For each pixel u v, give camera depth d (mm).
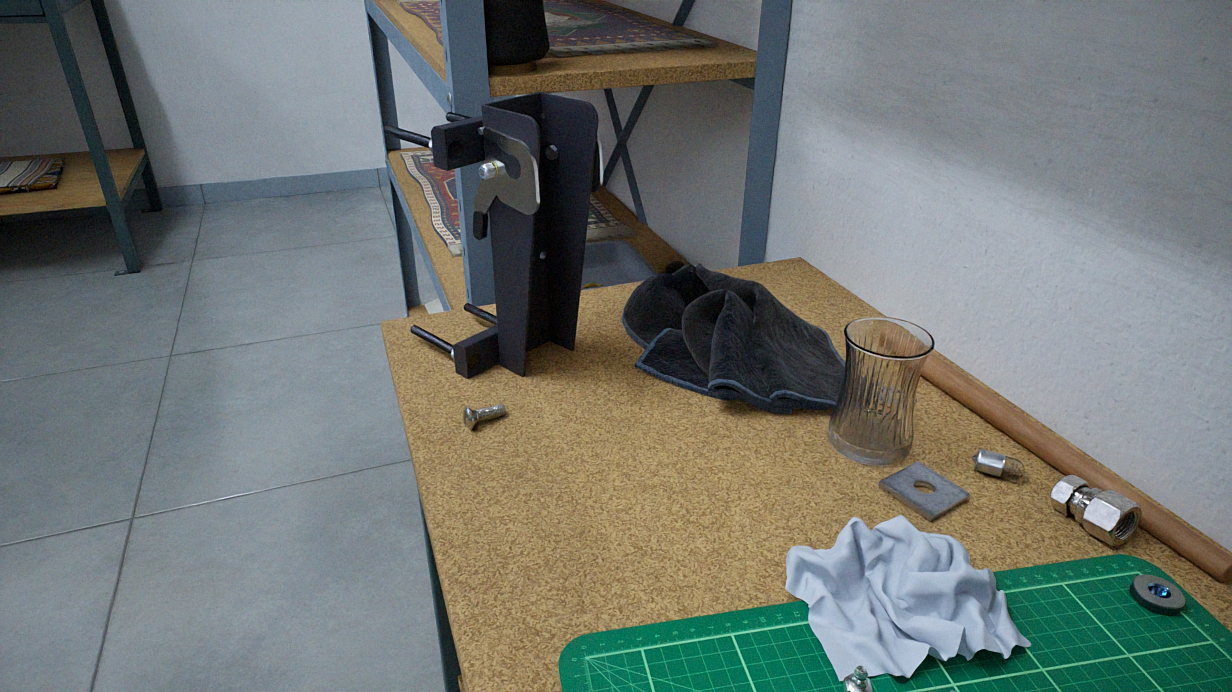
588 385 656
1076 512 505
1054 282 586
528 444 585
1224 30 455
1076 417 587
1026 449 584
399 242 1788
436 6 1197
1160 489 535
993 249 634
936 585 432
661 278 737
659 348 676
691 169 1129
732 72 850
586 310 775
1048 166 575
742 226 940
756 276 846
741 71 853
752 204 931
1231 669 417
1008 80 596
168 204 2808
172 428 1655
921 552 450
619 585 466
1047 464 568
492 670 415
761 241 959
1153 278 515
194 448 1596
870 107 746
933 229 694
